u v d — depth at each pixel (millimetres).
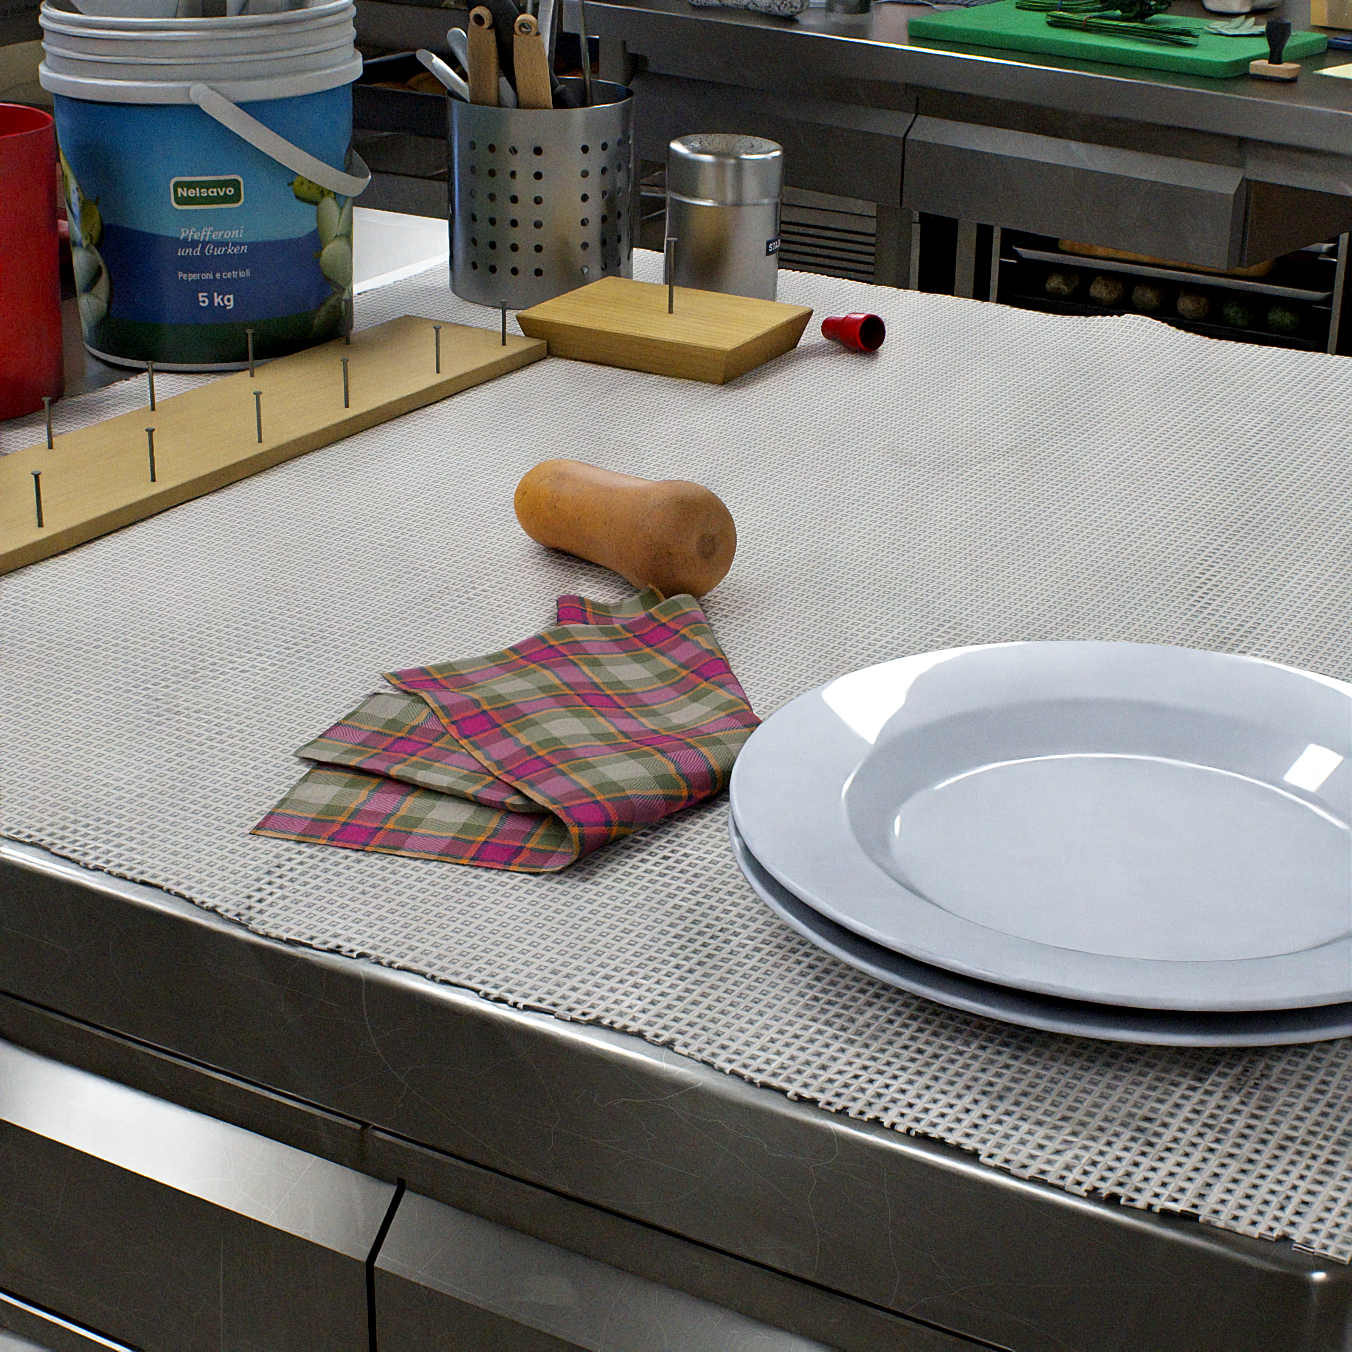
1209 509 1361
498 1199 962
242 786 1027
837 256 4757
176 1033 956
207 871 958
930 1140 801
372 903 937
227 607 1207
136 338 1565
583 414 1500
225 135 1509
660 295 1656
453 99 1691
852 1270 825
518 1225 995
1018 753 1016
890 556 1286
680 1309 959
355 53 1586
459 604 1215
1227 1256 750
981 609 1220
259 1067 938
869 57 2822
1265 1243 752
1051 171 2747
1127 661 1055
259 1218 1038
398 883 955
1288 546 1309
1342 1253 747
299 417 1446
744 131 3005
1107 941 877
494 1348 992
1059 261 4618
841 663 1155
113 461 1368
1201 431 1490
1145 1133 803
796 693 1123
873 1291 824
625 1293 969
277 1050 930
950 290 4832
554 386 1553
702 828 998
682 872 967
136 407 1501
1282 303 4615
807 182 2967
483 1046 876
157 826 992
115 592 1223
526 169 1676
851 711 1007
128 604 1209
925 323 1703
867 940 859
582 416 1497
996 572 1267
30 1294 1136
